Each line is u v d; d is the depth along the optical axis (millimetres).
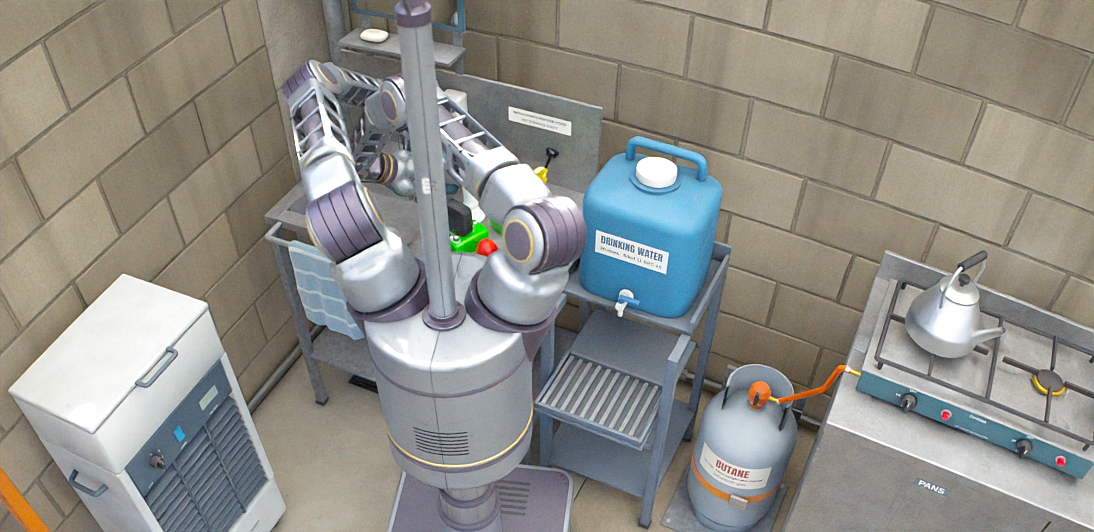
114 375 1992
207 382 2250
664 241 2139
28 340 2083
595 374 2558
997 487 1932
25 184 1886
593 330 2674
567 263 1691
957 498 2040
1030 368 1969
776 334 2901
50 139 1892
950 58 1929
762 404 2513
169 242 2439
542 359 2505
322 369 3318
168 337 2059
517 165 1623
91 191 2085
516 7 2350
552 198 1600
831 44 2045
